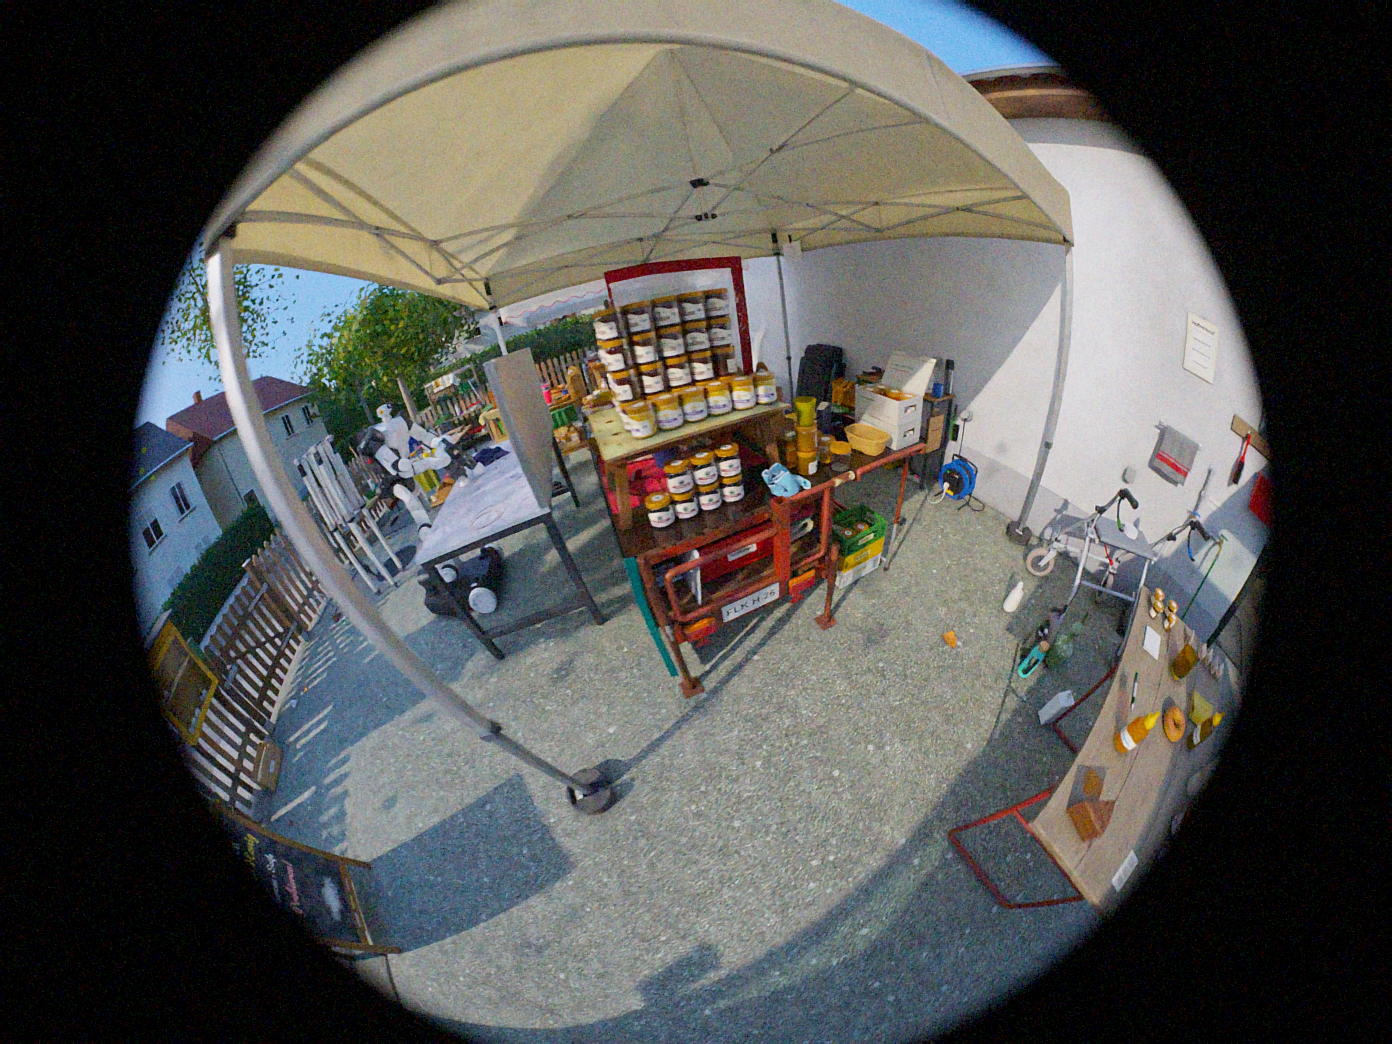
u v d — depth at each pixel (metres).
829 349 3.030
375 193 0.409
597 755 1.220
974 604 1.455
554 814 0.984
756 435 1.402
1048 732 0.769
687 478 1.076
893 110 0.706
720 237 2.728
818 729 1.187
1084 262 0.682
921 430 2.506
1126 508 0.945
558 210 1.750
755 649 1.581
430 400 5.333
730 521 1.122
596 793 1.024
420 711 1.384
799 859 0.766
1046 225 0.716
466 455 1.906
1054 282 0.941
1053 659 0.963
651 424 0.983
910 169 1.089
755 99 1.053
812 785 0.998
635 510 1.262
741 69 0.801
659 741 1.259
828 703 1.273
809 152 1.406
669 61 0.775
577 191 1.645
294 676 1.460
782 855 0.792
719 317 1.035
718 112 1.247
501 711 1.417
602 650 1.707
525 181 1.177
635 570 1.057
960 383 1.969
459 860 0.722
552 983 0.321
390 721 1.297
